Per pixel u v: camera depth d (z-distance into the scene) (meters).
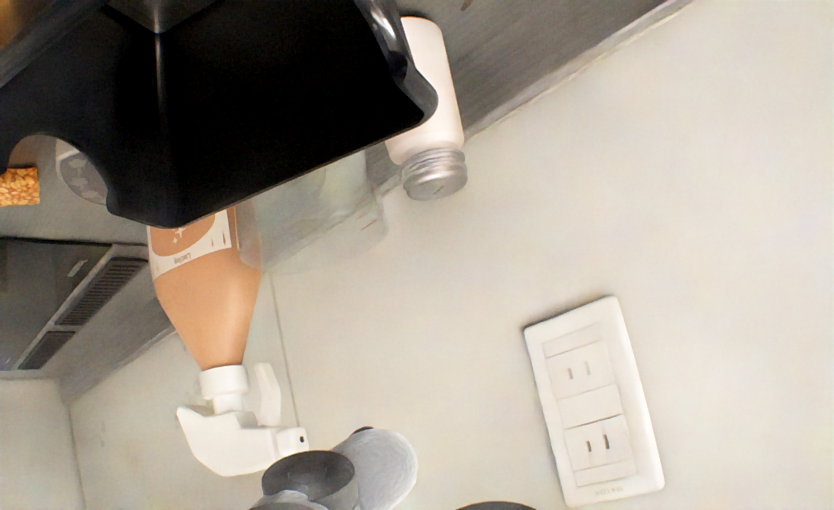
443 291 0.484
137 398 0.892
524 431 0.424
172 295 0.456
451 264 0.479
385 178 0.516
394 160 0.397
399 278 0.518
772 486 0.296
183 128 0.330
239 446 0.419
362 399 0.542
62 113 0.268
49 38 0.167
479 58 0.452
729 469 0.318
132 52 0.327
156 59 0.344
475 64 0.454
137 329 0.864
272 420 0.421
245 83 0.317
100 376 0.983
